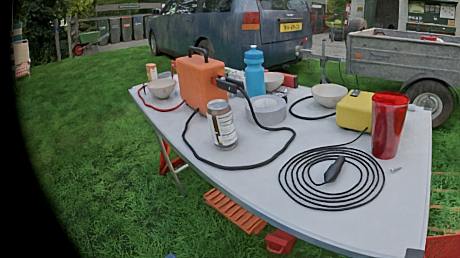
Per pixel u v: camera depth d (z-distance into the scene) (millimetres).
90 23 3664
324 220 261
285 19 2724
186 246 408
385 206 300
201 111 502
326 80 2772
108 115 974
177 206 601
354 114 543
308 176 361
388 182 365
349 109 546
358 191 334
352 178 375
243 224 646
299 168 385
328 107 711
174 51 2870
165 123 416
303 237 230
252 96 673
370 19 7242
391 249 207
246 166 351
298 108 682
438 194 1008
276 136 499
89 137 586
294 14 3001
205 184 848
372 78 3374
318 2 10859
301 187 334
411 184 357
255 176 338
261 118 535
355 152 460
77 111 686
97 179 373
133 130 998
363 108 538
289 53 2926
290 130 530
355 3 7752
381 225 257
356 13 7794
